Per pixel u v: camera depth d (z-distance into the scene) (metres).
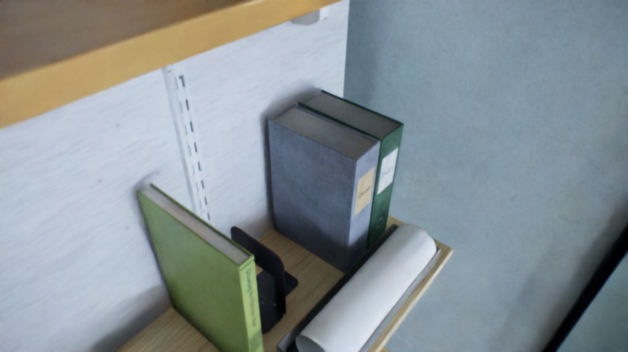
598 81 0.607
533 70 0.657
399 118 0.864
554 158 0.701
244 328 0.506
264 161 0.727
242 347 0.544
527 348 0.938
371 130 0.642
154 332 0.637
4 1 0.225
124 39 0.190
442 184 0.874
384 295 0.619
